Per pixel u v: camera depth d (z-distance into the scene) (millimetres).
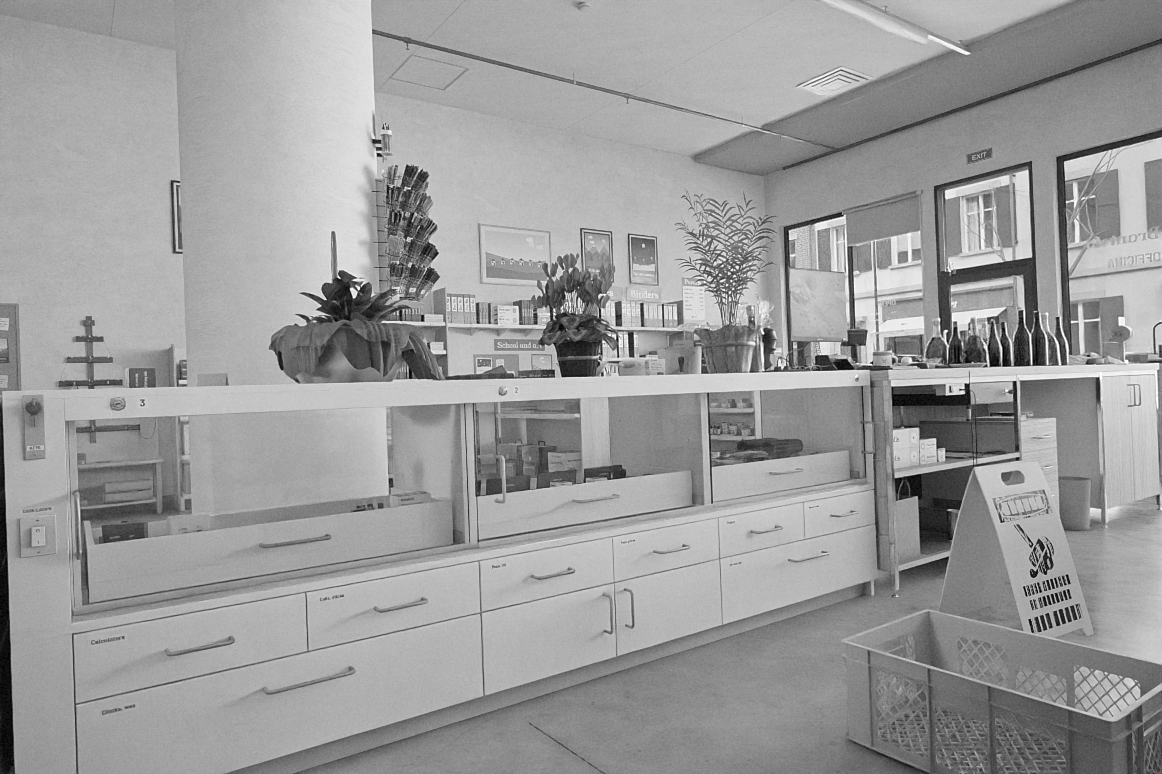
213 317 3245
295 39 3285
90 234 6420
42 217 6229
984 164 8698
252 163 3221
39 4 5979
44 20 6226
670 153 10329
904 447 3276
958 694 1628
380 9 6253
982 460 3512
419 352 2010
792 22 6749
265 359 3220
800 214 10879
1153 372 4778
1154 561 3511
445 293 7921
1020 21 6895
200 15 3257
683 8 6426
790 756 1806
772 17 6643
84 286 6385
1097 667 1752
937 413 4477
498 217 8736
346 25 3472
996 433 3852
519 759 1842
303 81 3299
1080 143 7876
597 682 2309
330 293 1970
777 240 11242
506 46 7005
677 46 7138
